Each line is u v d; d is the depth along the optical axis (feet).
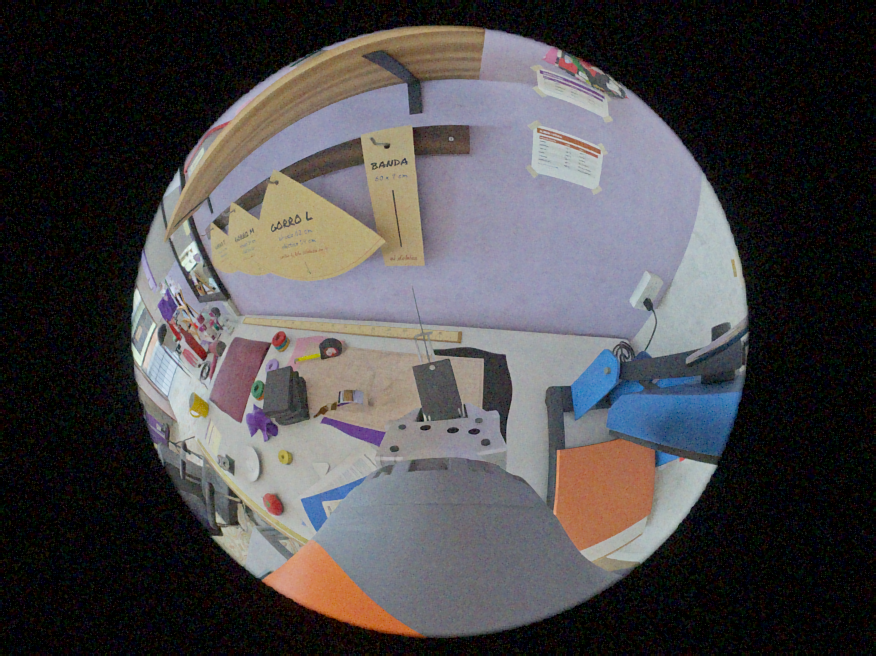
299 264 1.370
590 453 0.882
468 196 1.120
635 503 0.515
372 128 0.759
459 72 0.363
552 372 1.643
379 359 1.804
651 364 0.616
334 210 1.024
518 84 0.418
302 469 1.152
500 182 1.009
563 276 1.459
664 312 1.252
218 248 1.275
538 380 1.610
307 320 2.163
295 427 1.381
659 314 1.340
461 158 0.921
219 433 1.149
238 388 1.551
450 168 0.983
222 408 1.351
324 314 2.216
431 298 1.856
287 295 2.020
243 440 1.195
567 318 1.803
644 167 0.506
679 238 0.729
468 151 0.840
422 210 1.233
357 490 0.194
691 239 0.622
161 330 1.298
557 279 1.494
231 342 1.964
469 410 0.624
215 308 2.020
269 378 1.360
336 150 0.821
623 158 0.560
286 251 1.266
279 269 1.414
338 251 1.271
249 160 0.691
